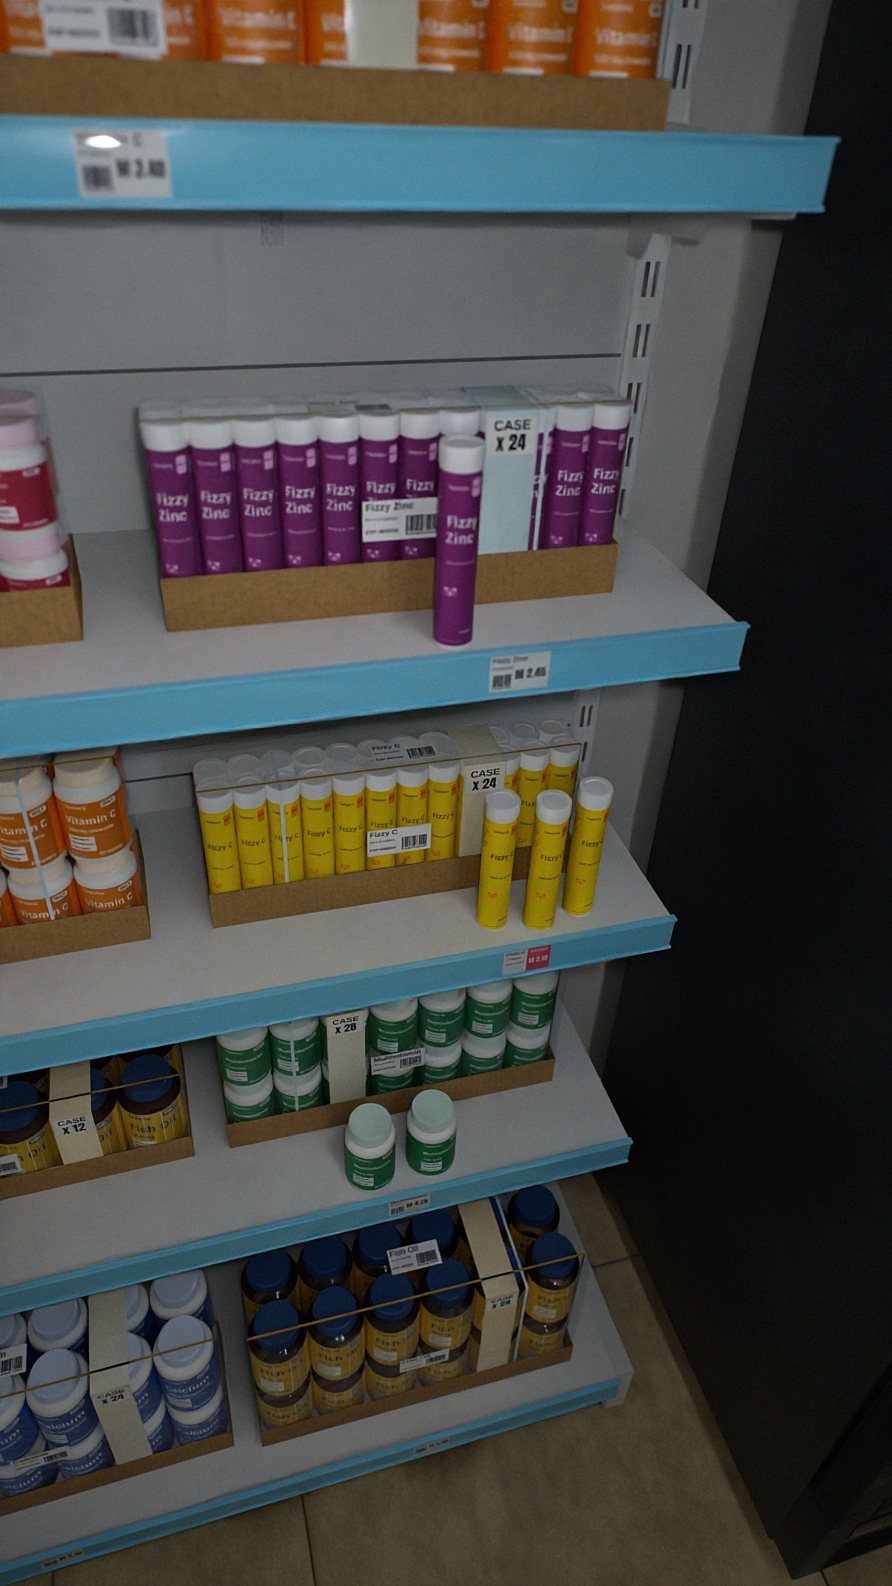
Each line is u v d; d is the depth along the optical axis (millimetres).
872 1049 903
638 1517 1298
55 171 506
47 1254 1007
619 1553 1266
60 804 814
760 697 1000
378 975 877
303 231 778
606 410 723
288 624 747
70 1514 1151
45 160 502
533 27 568
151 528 880
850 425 820
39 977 867
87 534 864
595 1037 1612
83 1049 835
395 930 929
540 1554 1262
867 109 755
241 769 876
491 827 861
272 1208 1056
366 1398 1261
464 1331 1187
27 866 826
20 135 494
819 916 954
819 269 830
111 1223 1036
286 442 677
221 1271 1383
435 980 907
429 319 843
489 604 786
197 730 683
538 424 712
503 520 749
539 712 1123
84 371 793
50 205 511
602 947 946
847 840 897
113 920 884
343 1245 1185
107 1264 995
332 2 538
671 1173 1365
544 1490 1318
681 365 982
